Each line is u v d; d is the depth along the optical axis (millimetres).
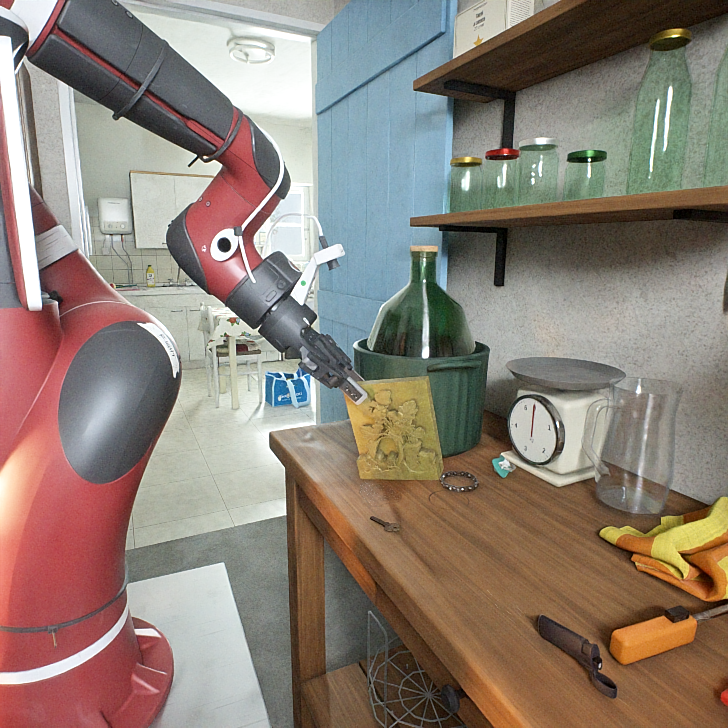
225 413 3914
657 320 875
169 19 3117
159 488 2666
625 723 425
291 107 5082
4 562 383
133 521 2335
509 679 472
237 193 621
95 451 391
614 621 547
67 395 394
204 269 652
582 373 935
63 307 520
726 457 790
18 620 392
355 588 1886
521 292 1168
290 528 1149
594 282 986
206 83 528
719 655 497
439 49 1238
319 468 937
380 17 1476
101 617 440
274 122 5682
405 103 1399
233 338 3898
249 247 669
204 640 564
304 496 1063
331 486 866
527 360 1003
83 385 397
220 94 545
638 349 913
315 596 1173
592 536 715
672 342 854
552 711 437
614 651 491
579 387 825
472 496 833
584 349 1022
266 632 1659
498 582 614
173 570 1979
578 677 473
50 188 1638
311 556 1146
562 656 499
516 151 1001
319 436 1100
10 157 289
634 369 924
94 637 436
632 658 484
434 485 872
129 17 458
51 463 382
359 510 786
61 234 554
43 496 380
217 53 3674
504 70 986
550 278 1086
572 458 878
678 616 501
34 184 1463
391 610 733
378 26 1491
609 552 676
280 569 1995
